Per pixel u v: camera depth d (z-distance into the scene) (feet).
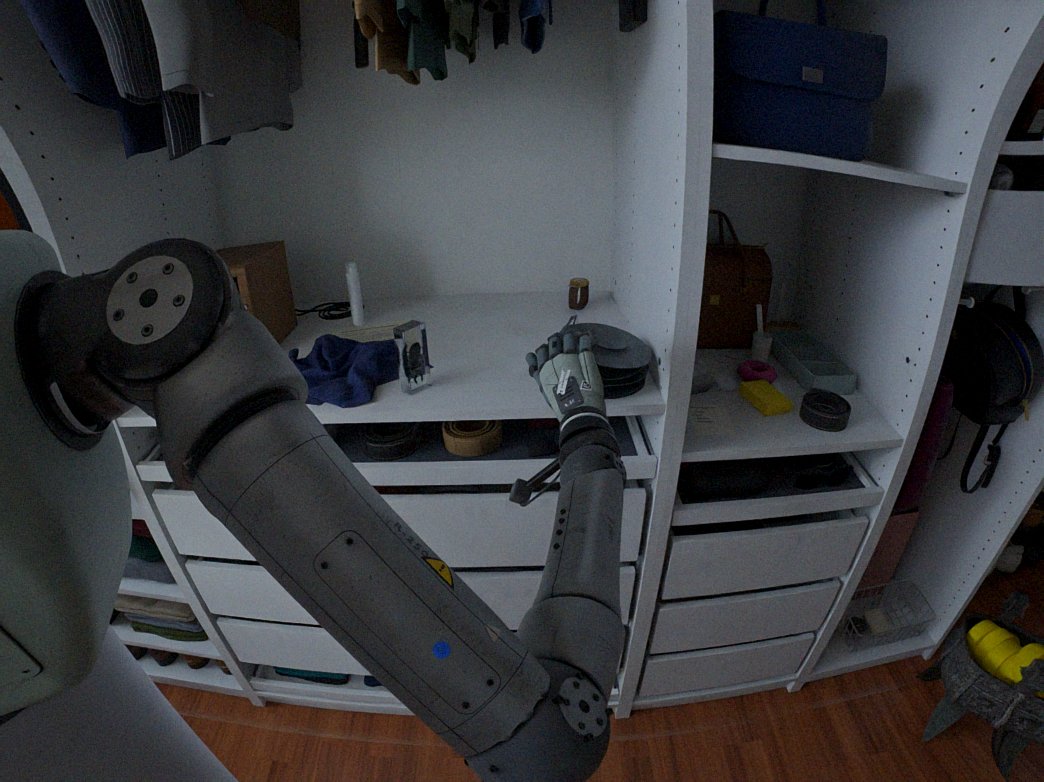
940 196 2.369
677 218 2.362
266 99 2.754
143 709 1.246
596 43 3.417
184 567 3.339
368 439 3.045
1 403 0.725
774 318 4.482
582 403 2.191
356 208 3.974
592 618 1.214
